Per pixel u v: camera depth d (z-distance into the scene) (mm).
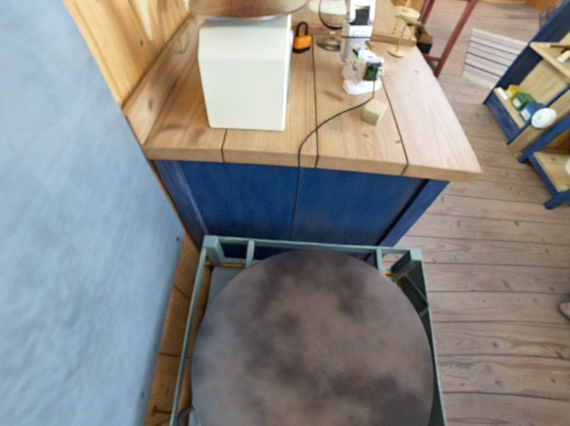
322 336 481
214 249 617
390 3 814
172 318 689
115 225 374
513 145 1594
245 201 625
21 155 210
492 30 2813
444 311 1072
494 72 2222
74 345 285
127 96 421
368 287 531
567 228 1305
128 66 403
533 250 1229
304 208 633
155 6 455
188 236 802
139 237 449
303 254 568
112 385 360
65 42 242
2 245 199
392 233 681
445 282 1143
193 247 856
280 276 542
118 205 379
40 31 216
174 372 700
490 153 1612
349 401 419
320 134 457
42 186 236
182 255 757
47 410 249
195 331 904
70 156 271
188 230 799
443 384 916
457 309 1075
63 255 269
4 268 201
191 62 587
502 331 1017
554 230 1297
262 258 922
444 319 1053
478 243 1250
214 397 420
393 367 447
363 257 860
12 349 211
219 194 608
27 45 206
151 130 460
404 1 1596
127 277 412
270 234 760
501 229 1296
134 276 435
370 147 444
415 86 558
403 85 556
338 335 481
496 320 1043
